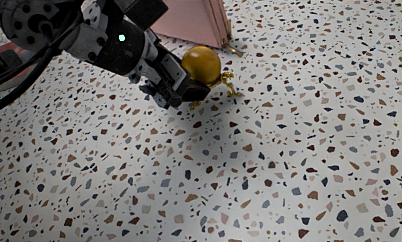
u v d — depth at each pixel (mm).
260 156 360
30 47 212
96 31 238
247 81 428
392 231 303
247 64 447
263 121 387
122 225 325
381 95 398
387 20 485
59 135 401
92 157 377
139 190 346
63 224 329
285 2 529
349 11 503
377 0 518
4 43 557
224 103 408
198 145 375
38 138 402
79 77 465
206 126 390
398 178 333
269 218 319
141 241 314
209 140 377
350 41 460
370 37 463
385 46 450
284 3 528
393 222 308
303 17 501
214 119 395
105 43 245
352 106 391
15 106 444
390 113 382
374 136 365
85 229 324
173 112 406
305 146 363
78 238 319
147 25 237
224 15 438
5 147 399
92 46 243
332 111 389
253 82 426
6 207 345
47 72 482
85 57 246
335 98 400
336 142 364
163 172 357
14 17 188
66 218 333
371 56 440
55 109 430
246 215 322
